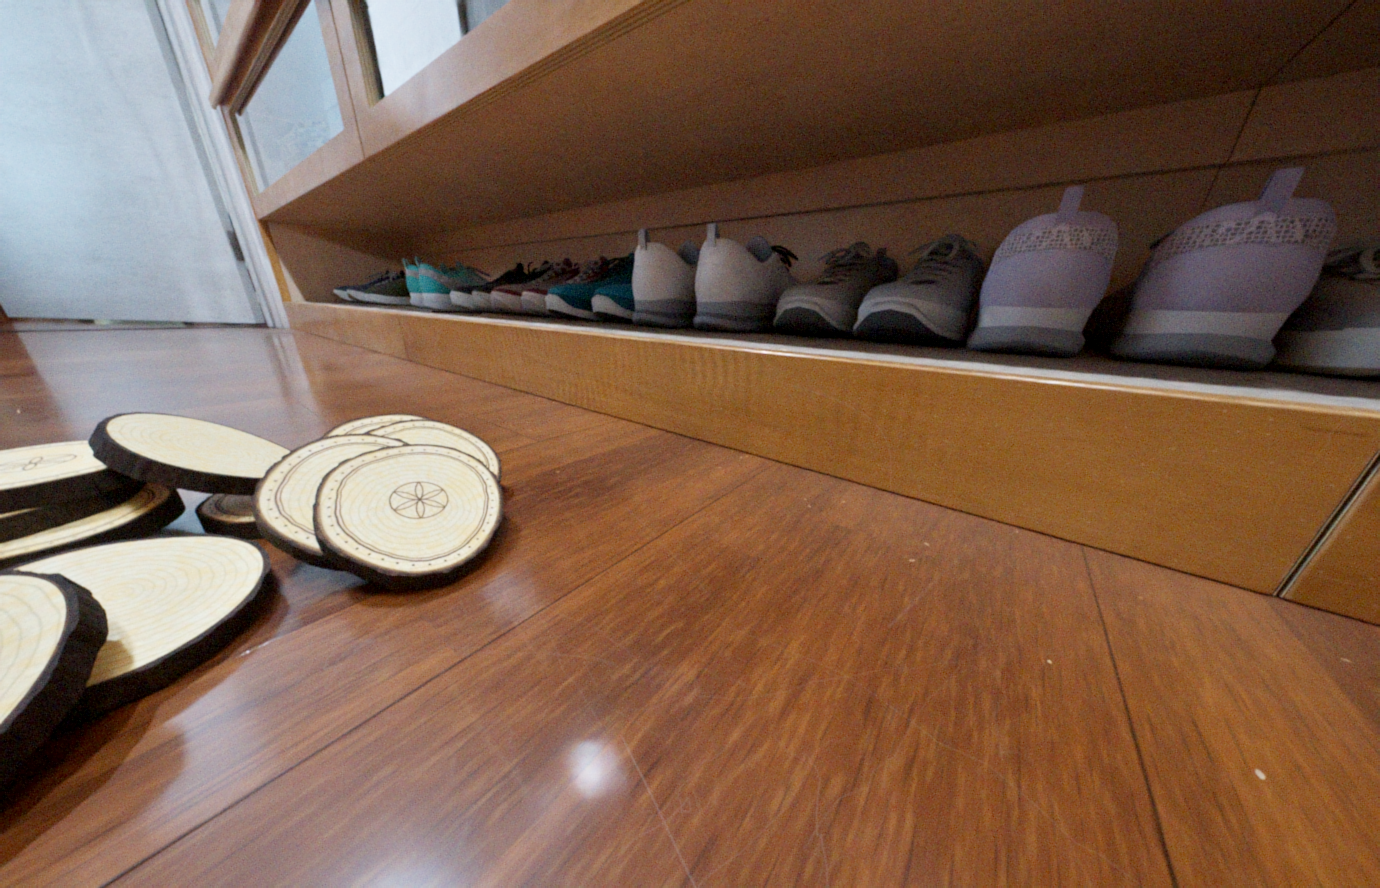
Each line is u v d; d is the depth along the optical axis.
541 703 0.124
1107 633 0.157
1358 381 0.236
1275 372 0.265
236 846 0.090
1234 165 0.398
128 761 0.106
